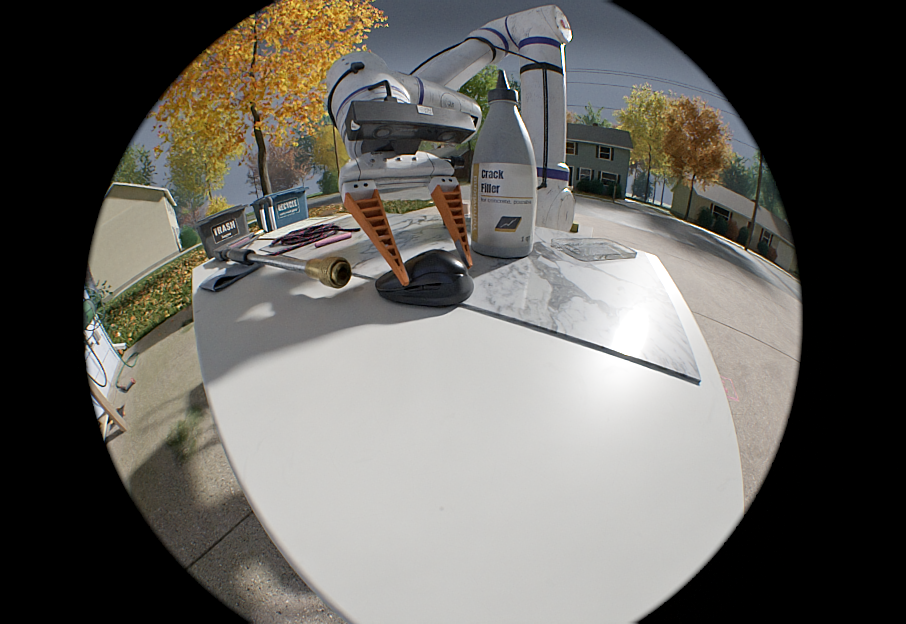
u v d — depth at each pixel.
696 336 0.153
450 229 0.245
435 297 0.210
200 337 0.190
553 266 0.283
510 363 0.153
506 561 0.059
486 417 0.120
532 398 0.128
